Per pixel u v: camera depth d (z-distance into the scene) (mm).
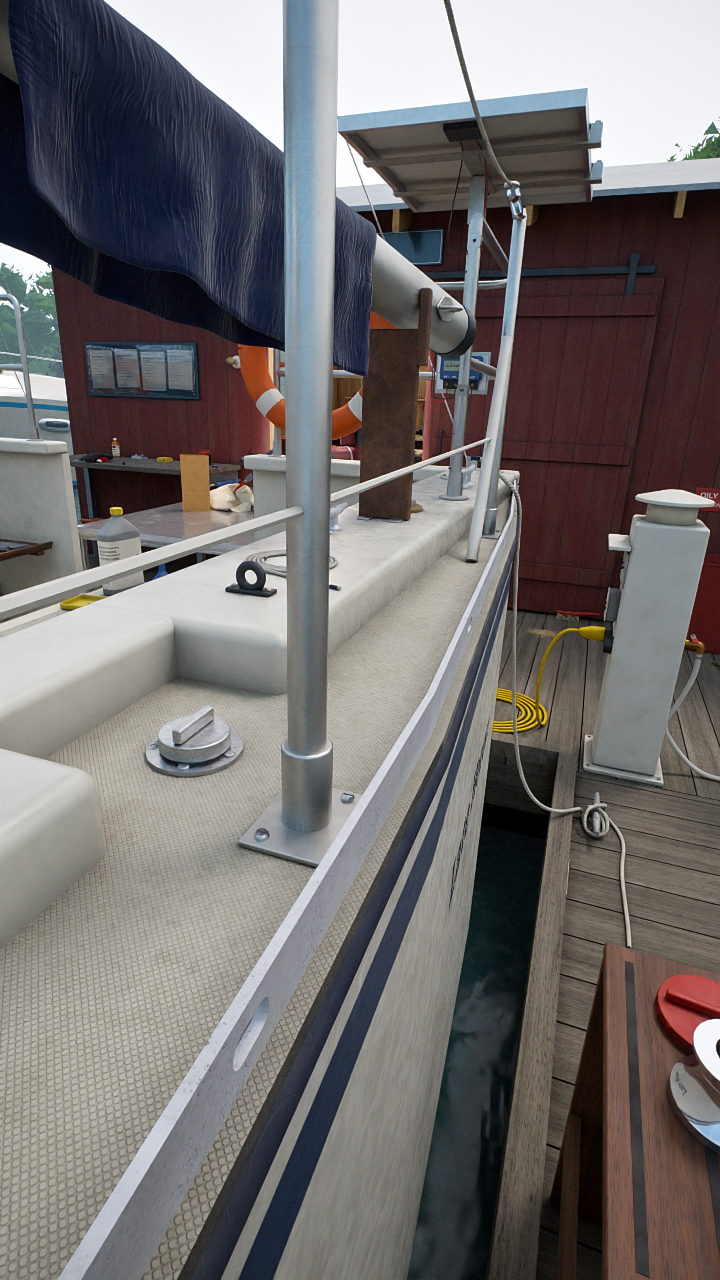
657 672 2393
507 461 4295
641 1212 654
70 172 587
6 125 610
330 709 591
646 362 3844
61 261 675
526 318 3985
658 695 2419
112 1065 271
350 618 762
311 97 283
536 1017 1456
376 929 409
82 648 554
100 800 447
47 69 536
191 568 821
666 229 3648
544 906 1782
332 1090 363
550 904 1790
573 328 3916
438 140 1542
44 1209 222
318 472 341
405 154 1635
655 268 3724
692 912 1875
